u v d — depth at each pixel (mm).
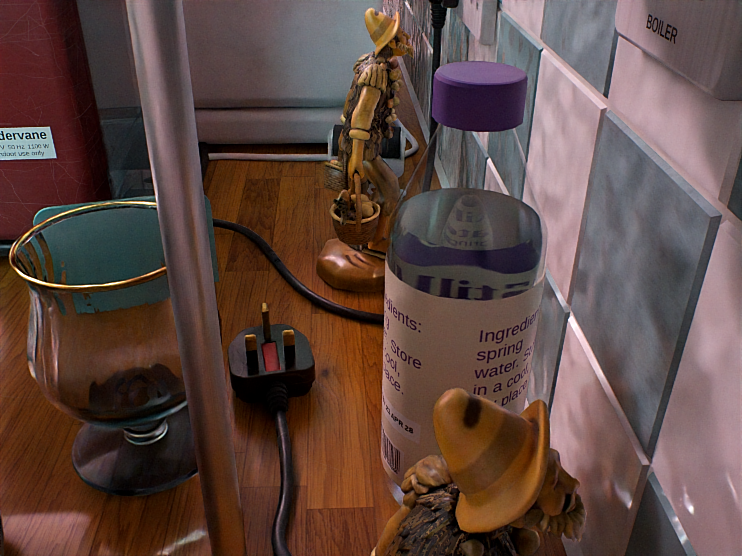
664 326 249
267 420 420
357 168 498
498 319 283
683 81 232
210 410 201
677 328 239
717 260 213
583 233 333
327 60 733
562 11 349
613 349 295
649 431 262
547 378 388
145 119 160
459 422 145
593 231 316
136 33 149
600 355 310
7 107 509
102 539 347
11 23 481
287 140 777
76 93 519
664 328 249
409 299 289
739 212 202
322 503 367
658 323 253
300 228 628
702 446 224
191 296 182
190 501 368
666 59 223
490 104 254
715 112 213
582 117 326
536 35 394
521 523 148
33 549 341
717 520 216
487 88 251
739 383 203
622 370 286
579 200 332
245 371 420
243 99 751
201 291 182
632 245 274
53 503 365
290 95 750
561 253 360
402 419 323
